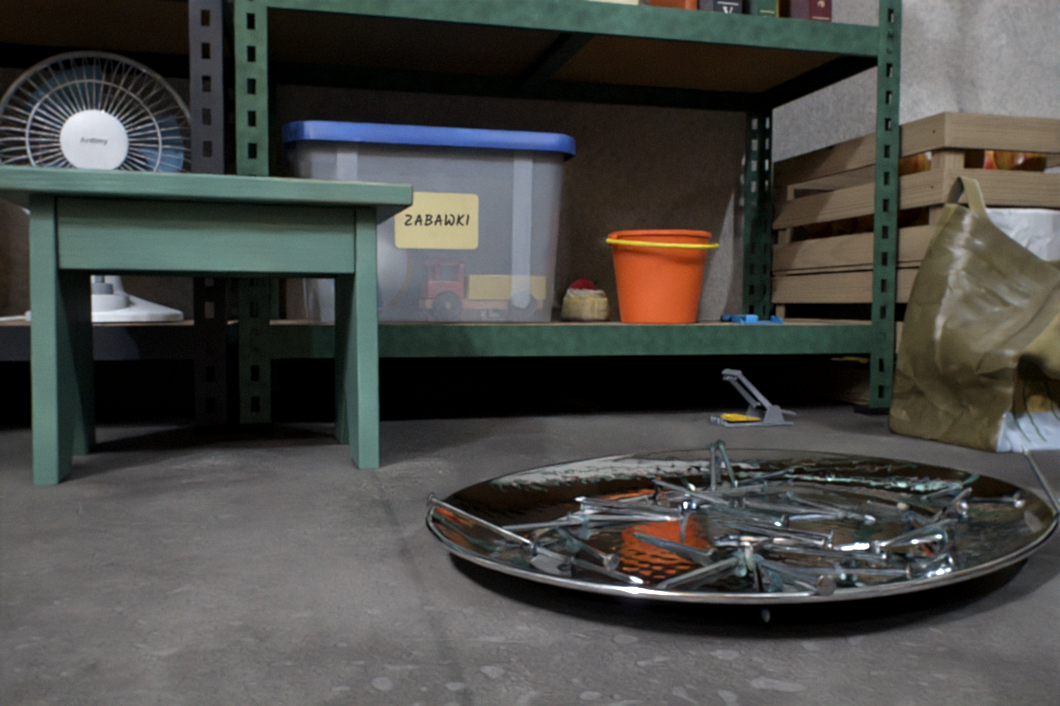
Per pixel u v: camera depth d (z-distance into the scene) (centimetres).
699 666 39.5
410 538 60.9
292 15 122.6
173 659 40.0
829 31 126.7
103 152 115.9
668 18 120.9
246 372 110.2
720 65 147.0
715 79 156.0
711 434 111.1
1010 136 125.8
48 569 53.4
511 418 126.0
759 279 169.6
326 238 86.0
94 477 81.8
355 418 88.5
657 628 44.1
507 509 64.5
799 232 174.3
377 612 46.2
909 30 177.7
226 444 101.4
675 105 163.6
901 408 111.4
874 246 130.0
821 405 144.5
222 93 107.9
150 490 76.2
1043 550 58.6
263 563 54.9
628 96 161.4
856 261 142.8
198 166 107.7
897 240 133.0
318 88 151.6
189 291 148.4
